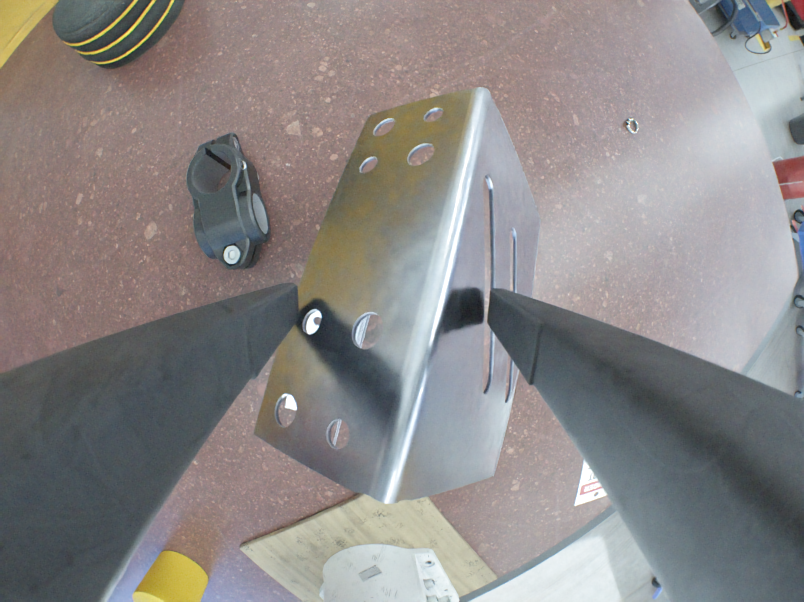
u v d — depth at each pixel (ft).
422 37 1.028
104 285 1.027
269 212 1.064
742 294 1.299
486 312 1.165
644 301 1.225
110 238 1.009
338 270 0.379
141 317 1.058
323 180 1.068
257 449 1.154
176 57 0.942
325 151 1.057
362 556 1.149
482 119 0.363
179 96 0.971
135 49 0.847
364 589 0.991
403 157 0.396
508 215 0.447
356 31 1.005
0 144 0.835
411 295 0.314
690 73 1.127
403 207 0.362
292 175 1.057
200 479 1.149
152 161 0.994
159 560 1.099
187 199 1.029
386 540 1.213
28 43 0.750
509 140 0.449
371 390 0.299
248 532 1.195
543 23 1.050
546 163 1.123
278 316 0.309
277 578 1.203
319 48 1.003
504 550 1.315
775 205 1.278
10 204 0.903
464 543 1.249
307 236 1.085
